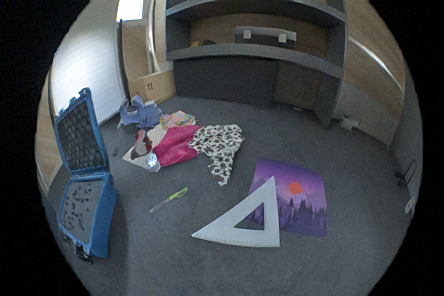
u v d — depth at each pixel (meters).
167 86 0.984
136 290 0.098
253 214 0.293
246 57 0.691
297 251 0.208
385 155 0.466
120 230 0.210
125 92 0.930
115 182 0.328
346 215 0.246
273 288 0.147
